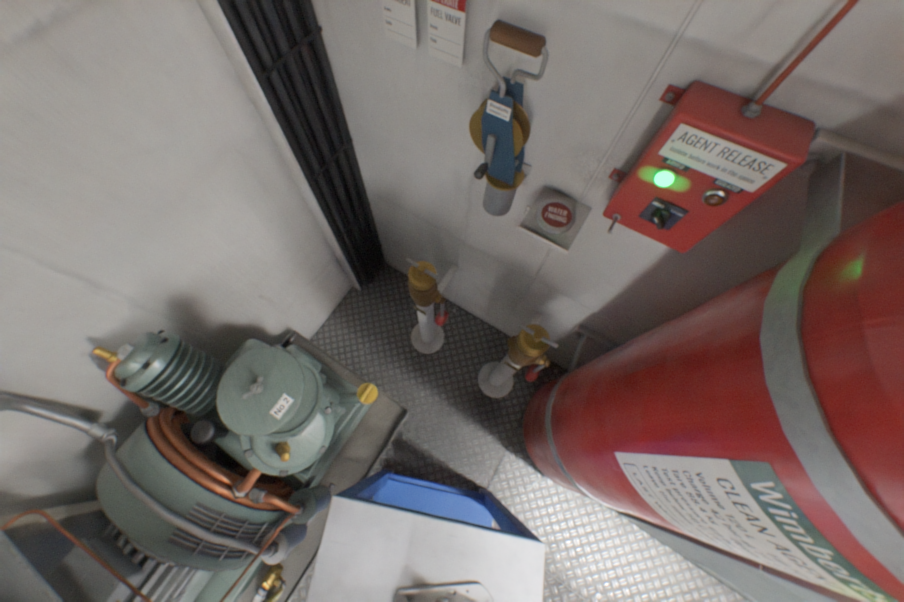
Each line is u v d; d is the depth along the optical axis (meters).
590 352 1.269
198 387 0.738
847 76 0.382
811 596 0.639
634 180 0.539
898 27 0.338
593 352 1.256
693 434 0.460
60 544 0.944
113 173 0.619
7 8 0.435
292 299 1.311
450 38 0.580
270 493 0.770
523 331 0.908
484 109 0.567
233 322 1.092
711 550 0.835
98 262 0.672
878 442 0.269
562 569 1.251
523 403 1.474
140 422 0.969
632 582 1.233
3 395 0.618
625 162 0.606
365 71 0.780
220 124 0.740
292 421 0.546
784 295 0.364
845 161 0.422
